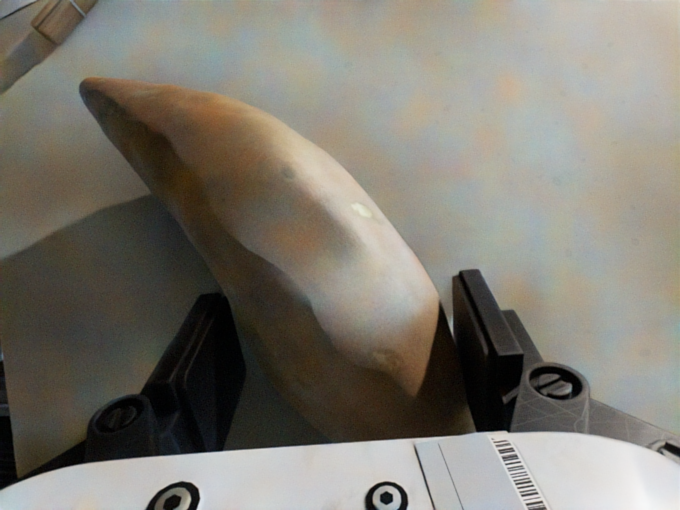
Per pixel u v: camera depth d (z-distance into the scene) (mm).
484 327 103
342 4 208
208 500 56
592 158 166
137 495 58
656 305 148
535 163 169
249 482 58
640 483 53
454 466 56
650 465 55
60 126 216
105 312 182
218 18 219
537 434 60
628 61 175
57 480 62
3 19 246
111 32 229
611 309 150
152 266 185
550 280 156
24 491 61
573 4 187
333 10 208
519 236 162
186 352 106
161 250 186
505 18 191
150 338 175
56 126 216
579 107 173
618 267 153
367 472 57
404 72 191
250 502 55
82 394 173
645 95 170
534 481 54
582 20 184
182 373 101
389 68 193
